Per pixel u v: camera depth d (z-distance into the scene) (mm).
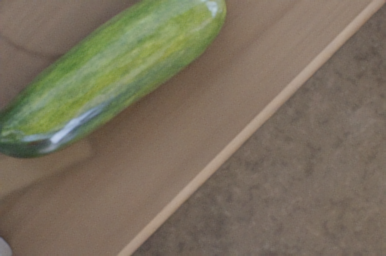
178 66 269
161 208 305
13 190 300
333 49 297
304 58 297
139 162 301
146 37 260
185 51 265
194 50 267
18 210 301
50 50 290
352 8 294
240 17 292
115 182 302
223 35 293
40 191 300
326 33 295
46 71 272
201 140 300
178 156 301
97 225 305
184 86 296
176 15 261
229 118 299
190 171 303
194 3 262
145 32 260
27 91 270
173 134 299
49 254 306
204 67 295
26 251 305
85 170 300
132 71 263
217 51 294
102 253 307
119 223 305
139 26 261
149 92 276
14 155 274
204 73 295
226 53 294
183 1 262
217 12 266
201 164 302
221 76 296
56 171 299
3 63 290
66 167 299
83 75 263
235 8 291
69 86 263
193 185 304
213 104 298
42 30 288
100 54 262
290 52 296
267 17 293
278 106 301
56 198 301
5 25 287
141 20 262
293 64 297
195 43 265
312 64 297
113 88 264
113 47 261
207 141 301
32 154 273
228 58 295
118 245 307
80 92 263
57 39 289
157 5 263
